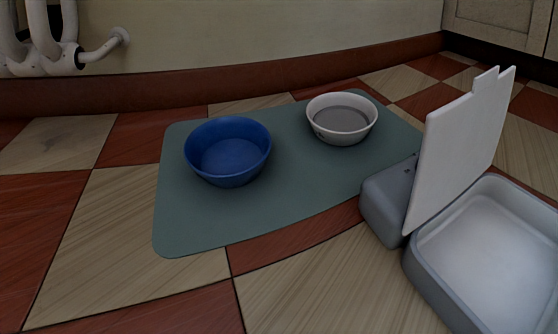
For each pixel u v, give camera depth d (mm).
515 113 424
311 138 368
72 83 260
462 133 165
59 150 182
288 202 230
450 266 137
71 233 98
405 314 100
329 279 136
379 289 126
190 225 165
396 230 158
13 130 164
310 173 286
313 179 275
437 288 102
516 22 599
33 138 174
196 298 94
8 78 185
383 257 161
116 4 314
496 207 200
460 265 136
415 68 707
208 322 78
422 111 467
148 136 288
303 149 337
